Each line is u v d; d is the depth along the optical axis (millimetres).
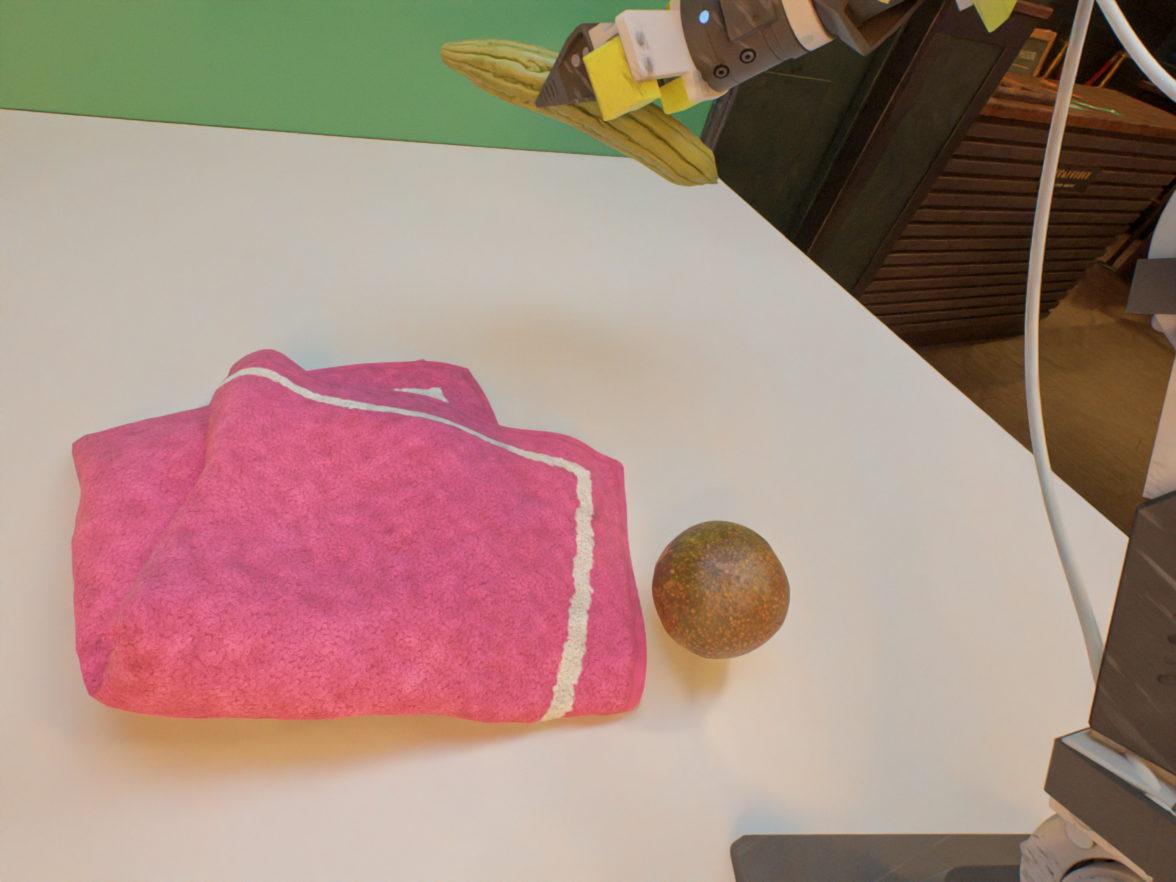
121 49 605
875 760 348
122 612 230
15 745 265
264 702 248
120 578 273
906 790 340
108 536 284
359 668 262
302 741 289
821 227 1810
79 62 600
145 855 250
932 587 449
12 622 296
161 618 232
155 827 256
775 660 377
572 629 326
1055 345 2993
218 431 315
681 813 305
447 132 777
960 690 393
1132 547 180
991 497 539
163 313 462
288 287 516
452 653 284
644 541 417
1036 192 2183
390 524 316
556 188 772
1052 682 415
